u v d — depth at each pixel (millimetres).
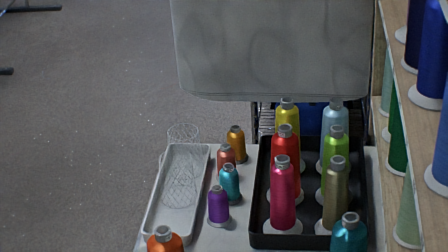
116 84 3519
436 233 636
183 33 1629
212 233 1193
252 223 1180
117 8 4358
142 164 2924
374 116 1235
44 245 2517
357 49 1592
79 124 3218
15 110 3364
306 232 1175
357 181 1284
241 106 3270
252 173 1331
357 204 1228
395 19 1040
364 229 989
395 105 1048
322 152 1292
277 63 1636
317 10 1552
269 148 1380
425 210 665
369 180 1290
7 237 2560
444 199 677
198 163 1362
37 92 3503
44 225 2615
